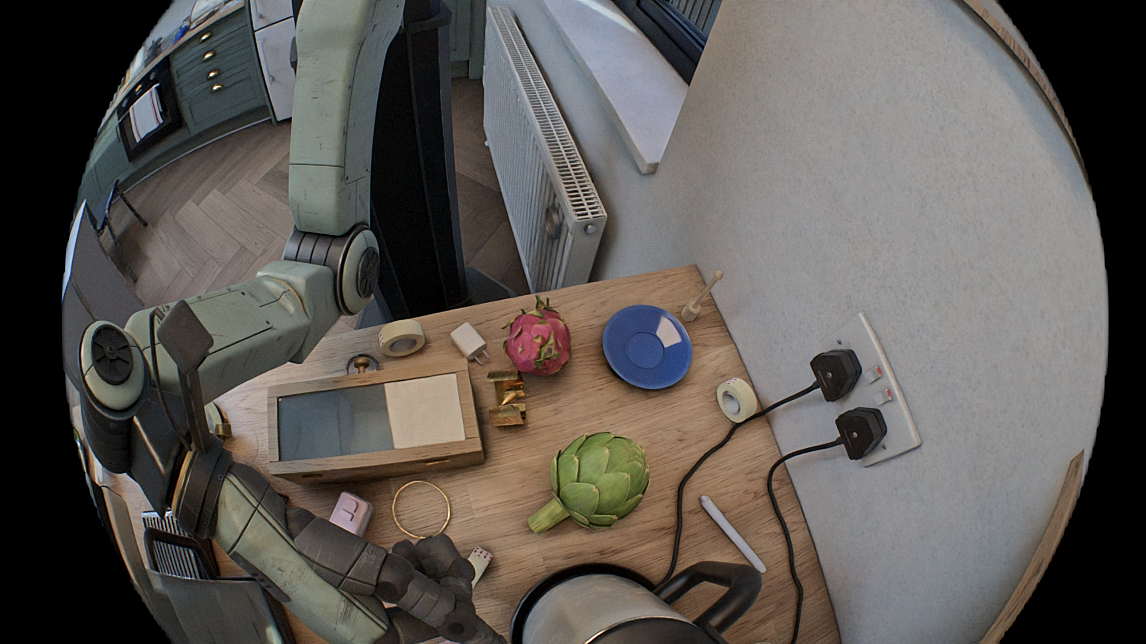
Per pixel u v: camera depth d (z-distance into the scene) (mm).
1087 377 122
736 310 602
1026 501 186
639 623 245
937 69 222
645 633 240
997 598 180
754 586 278
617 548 464
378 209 812
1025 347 205
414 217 888
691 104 581
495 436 503
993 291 235
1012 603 64
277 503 176
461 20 1857
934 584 287
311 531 175
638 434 532
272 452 371
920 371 324
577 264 1026
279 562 156
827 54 333
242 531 150
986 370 249
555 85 1122
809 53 354
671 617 254
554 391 540
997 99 173
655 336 591
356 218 421
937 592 279
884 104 294
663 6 875
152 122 1234
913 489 336
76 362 592
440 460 419
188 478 140
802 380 494
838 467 447
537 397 533
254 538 152
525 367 477
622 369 551
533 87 1080
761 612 441
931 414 314
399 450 402
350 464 385
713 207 599
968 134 219
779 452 547
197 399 142
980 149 213
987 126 196
